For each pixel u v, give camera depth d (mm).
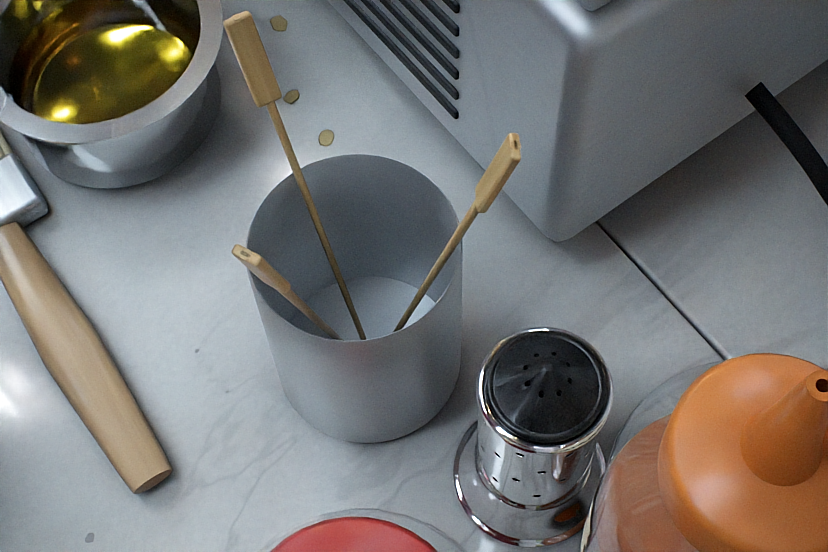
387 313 456
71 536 426
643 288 462
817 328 452
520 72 385
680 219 474
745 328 453
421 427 440
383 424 421
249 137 497
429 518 426
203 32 459
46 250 477
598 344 452
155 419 445
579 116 376
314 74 510
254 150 494
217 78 489
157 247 476
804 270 463
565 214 428
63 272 473
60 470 437
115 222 482
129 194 487
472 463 419
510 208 479
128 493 433
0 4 469
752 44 415
